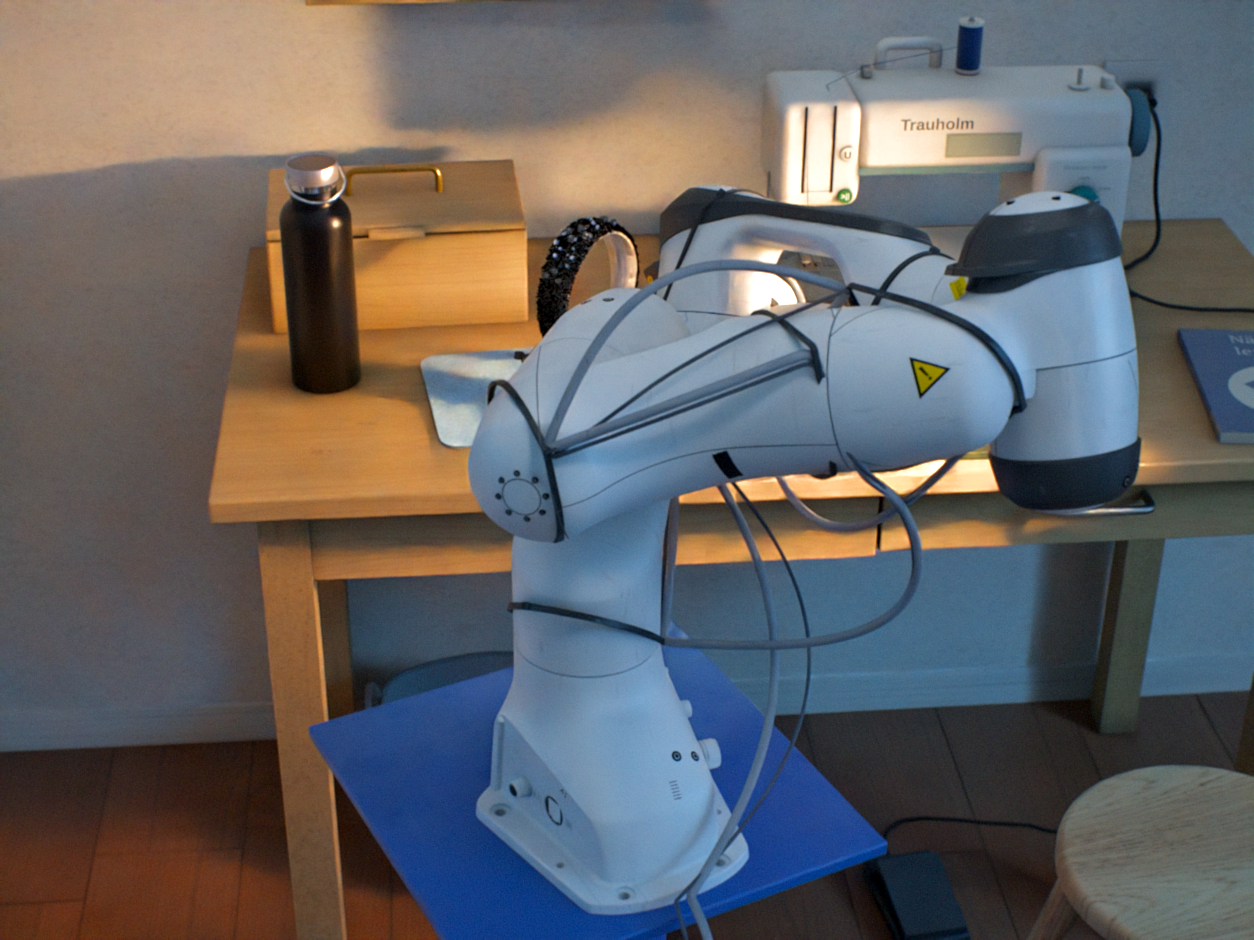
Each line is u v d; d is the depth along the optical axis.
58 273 2.500
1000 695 2.937
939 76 2.181
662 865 1.523
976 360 1.326
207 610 2.757
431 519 2.065
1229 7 2.463
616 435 1.339
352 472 2.025
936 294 1.530
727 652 2.866
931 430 1.336
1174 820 2.030
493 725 1.700
